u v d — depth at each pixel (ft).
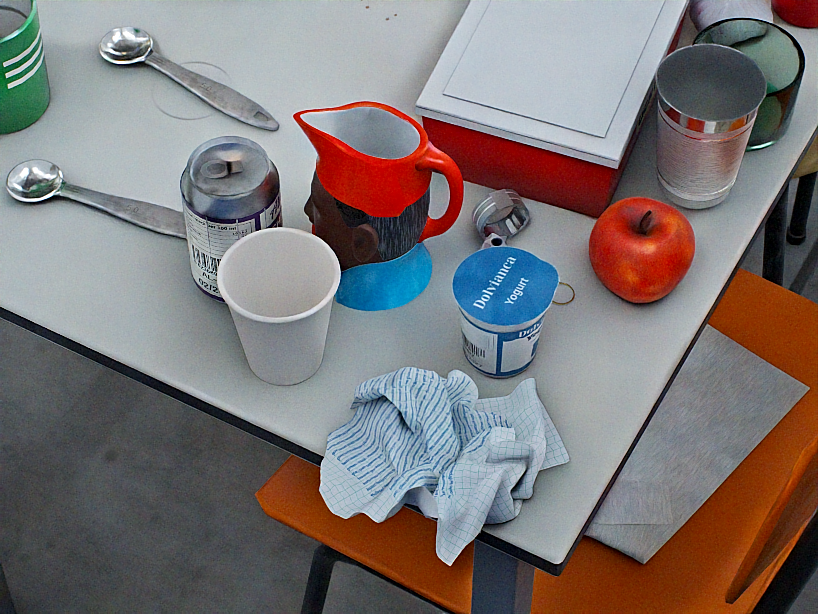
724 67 4.555
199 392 4.331
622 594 5.079
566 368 4.372
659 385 4.345
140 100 4.896
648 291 4.385
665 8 4.752
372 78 4.946
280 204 4.321
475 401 4.248
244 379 4.352
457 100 4.555
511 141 4.540
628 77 4.596
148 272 4.545
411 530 5.198
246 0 5.126
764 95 4.422
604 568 5.136
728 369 5.543
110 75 4.951
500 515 4.063
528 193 4.672
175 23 5.071
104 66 4.972
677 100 4.621
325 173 4.234
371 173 4.152
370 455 4.221
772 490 5.280
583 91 4.567
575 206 4.645
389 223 4.257
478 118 4.518
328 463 4.184
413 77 4.948
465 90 4.568
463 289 4.210
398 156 4.385
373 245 4.287
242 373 4.362
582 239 4.611
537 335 4.272
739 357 5.565
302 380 4.338
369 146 4.378
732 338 5.612
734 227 4.635
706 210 4.668
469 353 4.323
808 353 5.557
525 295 4.200
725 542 5.178
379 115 4.275
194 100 4.896
